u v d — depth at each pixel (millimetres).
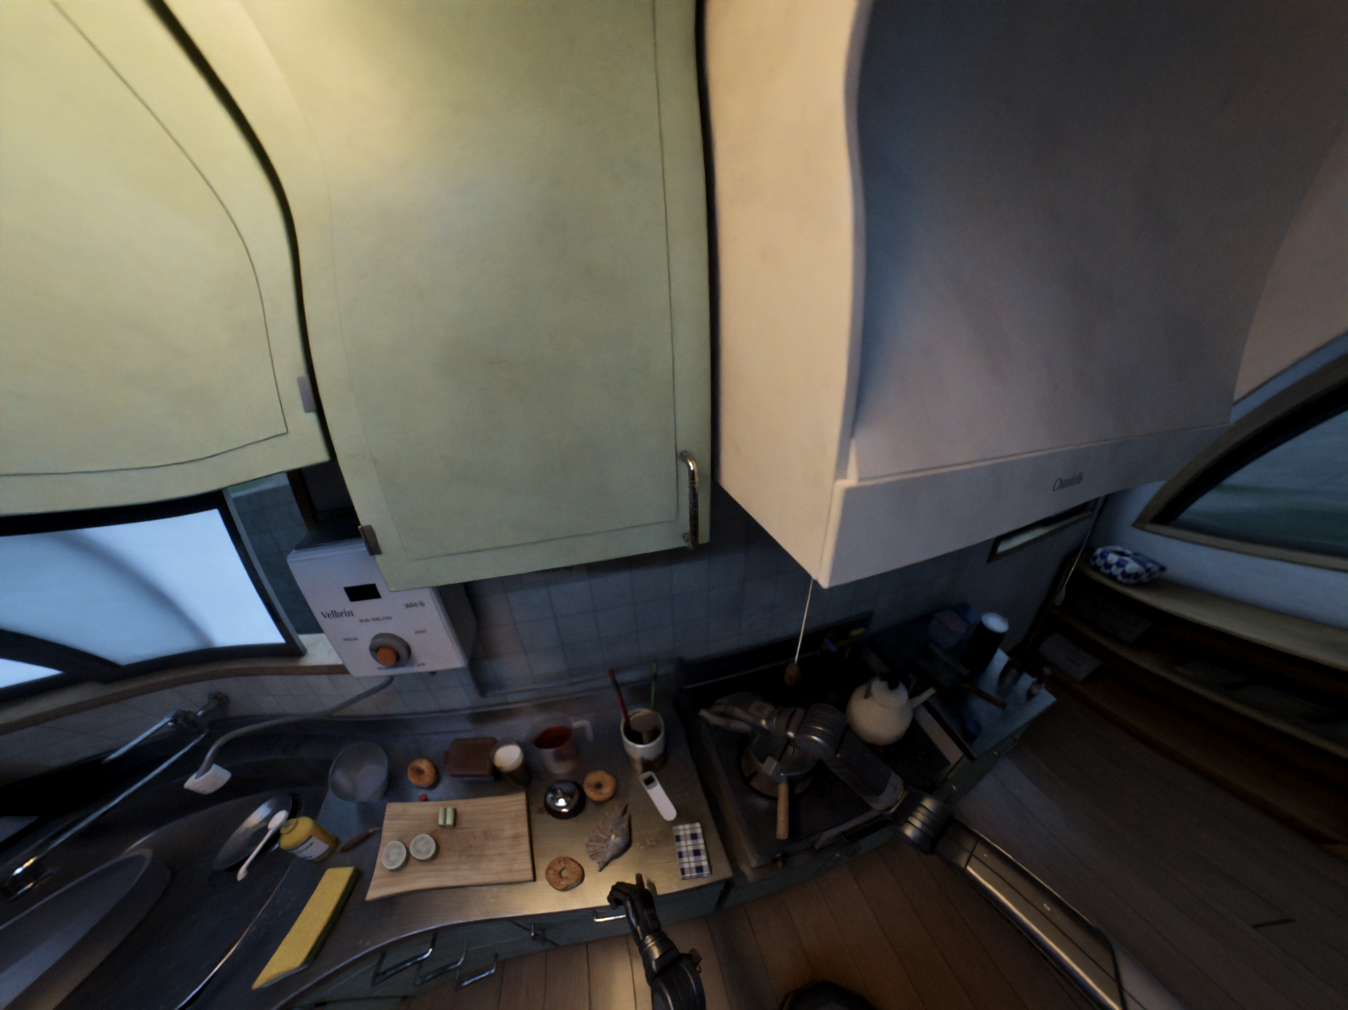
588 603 960
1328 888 1076
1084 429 325
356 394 346
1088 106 297
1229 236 352
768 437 352
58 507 302
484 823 770
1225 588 1247
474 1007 843
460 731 1049
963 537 316
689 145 315
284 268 269
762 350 334
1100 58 293
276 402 322
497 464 413
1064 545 1570
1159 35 303
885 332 257
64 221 231
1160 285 342
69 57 210
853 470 260
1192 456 407
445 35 224
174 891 742
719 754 982
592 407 411
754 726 619
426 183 278
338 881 585
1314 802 1180
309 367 327
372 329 325
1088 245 315
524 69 245
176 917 709
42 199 227
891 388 260
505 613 920
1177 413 367
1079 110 296
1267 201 355
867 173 249
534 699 1078
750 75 223
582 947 948
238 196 236
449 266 321
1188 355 362
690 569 984
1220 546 1233
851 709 960
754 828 780
